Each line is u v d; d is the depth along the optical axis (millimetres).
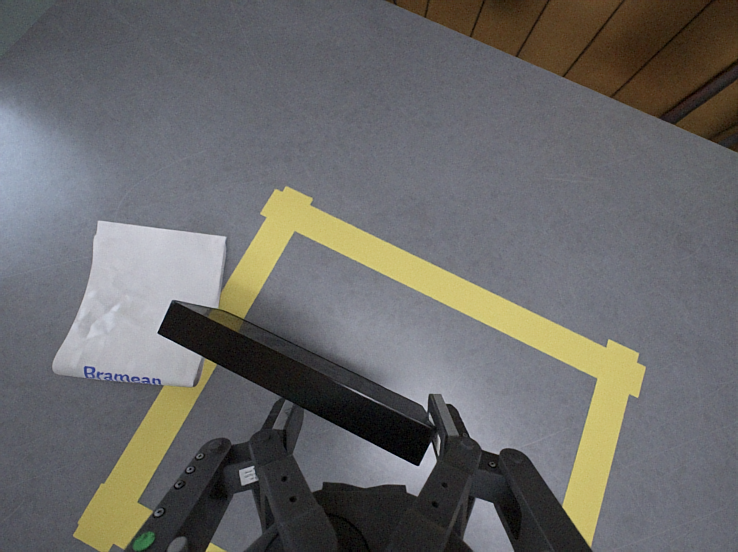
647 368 296
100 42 345
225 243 302
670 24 677
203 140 325
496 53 370
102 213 302
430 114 347
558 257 316
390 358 286
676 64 733
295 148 329
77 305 282
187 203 309
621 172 343
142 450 258
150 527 91
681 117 800
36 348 272
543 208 328
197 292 282
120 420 263
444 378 284
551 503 104
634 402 288
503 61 368
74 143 317
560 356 294
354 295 297
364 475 263
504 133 346
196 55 348
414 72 358
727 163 352
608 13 706
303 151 328
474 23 852
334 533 84
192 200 310
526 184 333
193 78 341
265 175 320
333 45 361
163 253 283
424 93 352
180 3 363
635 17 692
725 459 281
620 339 301
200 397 270
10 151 311
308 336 286
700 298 314
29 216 298
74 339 262
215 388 272
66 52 340
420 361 286
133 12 357
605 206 332
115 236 280
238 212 309
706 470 278
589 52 789
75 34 346
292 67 351
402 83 354
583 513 265
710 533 267
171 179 314
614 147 349
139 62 342
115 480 253
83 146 317
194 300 281
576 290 309
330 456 265
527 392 285
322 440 267
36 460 253
